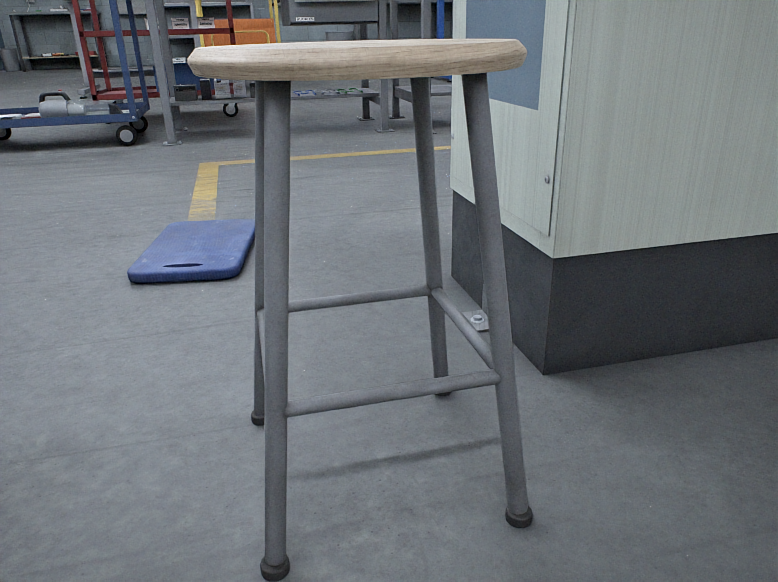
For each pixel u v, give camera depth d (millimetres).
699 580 601
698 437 807
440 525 675
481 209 560
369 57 438
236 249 1467
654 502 700
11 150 3002
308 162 2557
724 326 1013
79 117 2916
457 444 806
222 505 712
